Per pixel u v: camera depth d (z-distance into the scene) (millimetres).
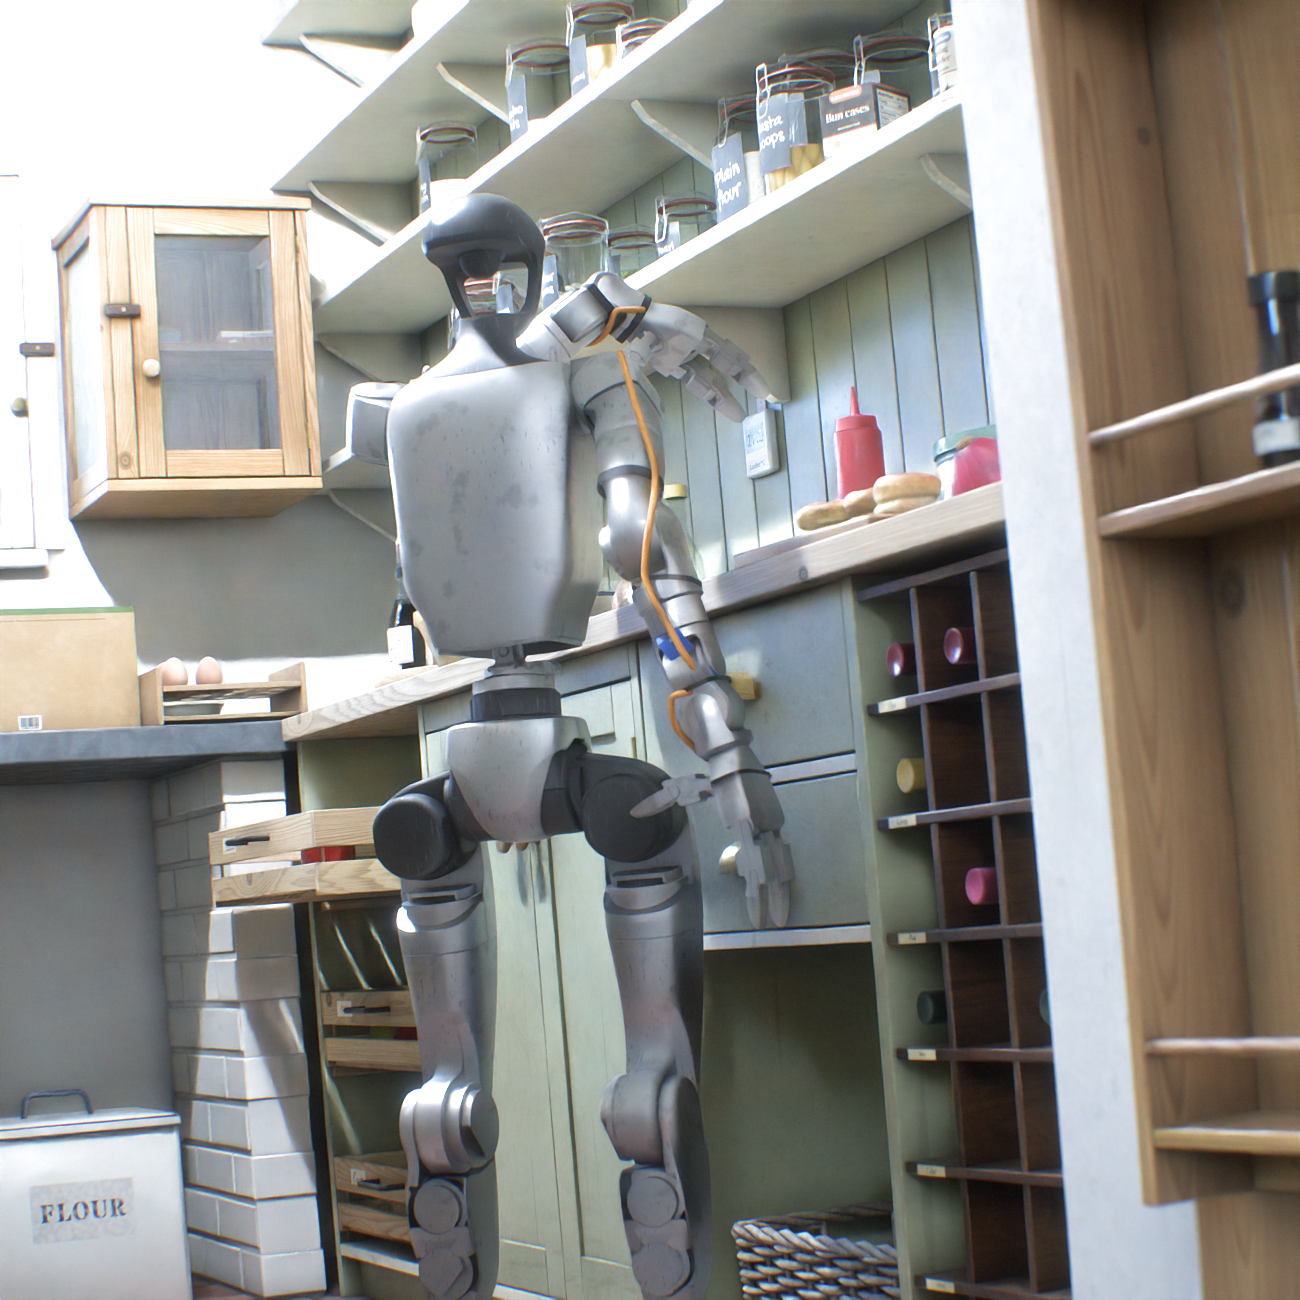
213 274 4734
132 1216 4074
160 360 4490
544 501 2716
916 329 3262
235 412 4720
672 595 2599
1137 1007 1644
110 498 4390
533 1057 3347
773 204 3055
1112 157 1718
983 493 2319
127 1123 4087
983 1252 2428
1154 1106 1639
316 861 3797
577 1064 3237
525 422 2724
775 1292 2860
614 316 3023
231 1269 4246
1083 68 1717
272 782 4204
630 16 3975
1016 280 1986
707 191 3763
